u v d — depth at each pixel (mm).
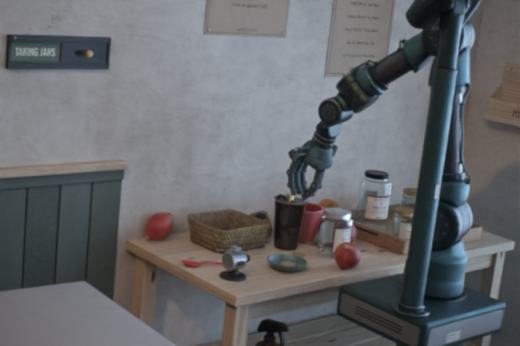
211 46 2624
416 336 2200
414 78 3226
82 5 2330
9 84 2248
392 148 3231
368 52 3042
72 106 2376
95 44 2369
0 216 2299
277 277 2406
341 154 3069
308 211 2792
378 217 2877
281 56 2803
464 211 2361
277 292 2330
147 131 2546
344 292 2370
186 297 2769
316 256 2616
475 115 3447
